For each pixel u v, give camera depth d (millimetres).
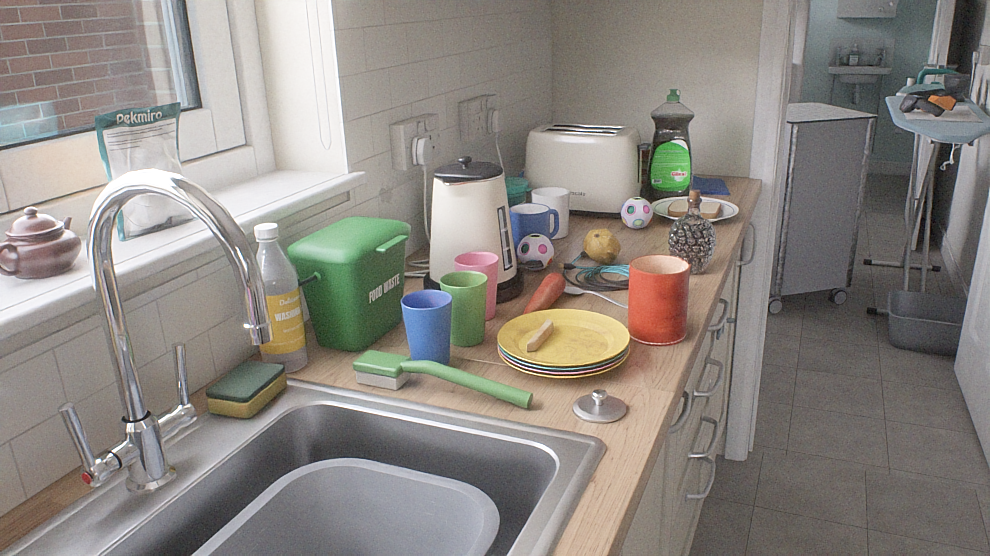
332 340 1155
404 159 1448
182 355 870
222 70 1249
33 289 837
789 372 2962
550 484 829
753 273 2198
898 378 2890
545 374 1039
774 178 2100
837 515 2158
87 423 891
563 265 1443
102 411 909
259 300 690
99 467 775
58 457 859
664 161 1863
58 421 854
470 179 1271
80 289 838
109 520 788
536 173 1802
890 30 5593
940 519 2124
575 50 2188
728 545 2058
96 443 905
